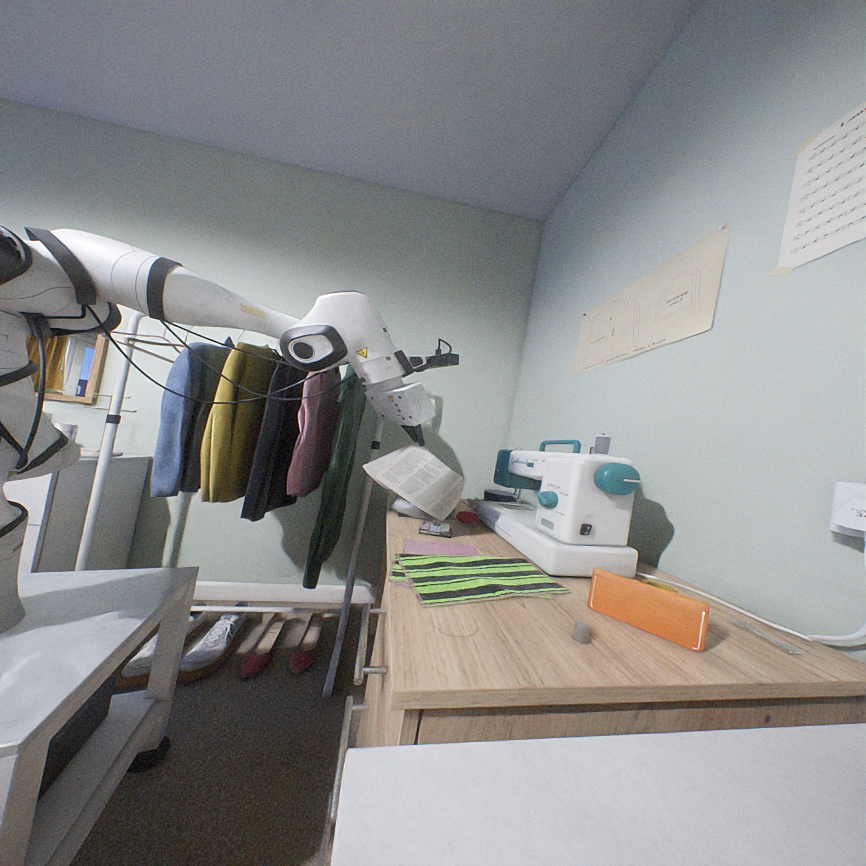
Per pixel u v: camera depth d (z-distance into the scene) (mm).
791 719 286
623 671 266
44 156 1126
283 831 519
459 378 1361
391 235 1319
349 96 989
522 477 744
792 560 394
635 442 676
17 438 394
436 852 134
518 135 1057
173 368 727
